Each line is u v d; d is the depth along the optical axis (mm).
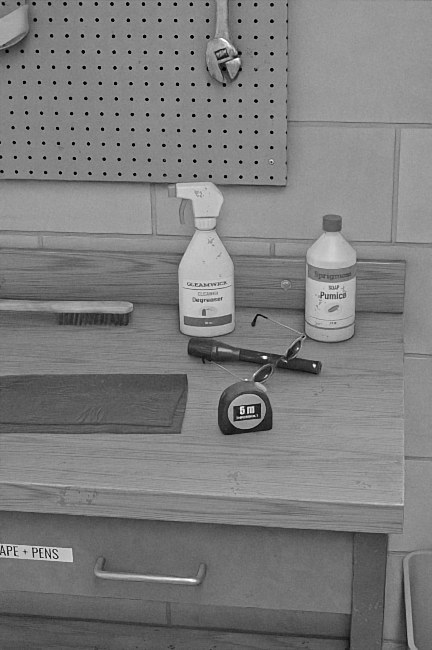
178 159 2052
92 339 2028
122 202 2121
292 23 1964
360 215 2073
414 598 2285
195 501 1585
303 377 1885
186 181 2065
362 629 1674
